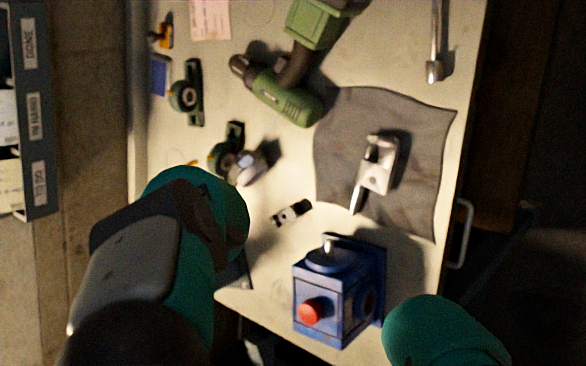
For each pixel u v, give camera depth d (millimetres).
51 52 1070
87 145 1185
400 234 879
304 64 885
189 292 93
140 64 1214
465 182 1447
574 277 1514
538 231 1555
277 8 956
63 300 1232
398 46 819
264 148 1041
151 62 1201
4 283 1108
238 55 989
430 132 810
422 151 825
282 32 959
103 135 1212
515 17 1288
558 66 1440
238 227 145
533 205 1550
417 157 833
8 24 988
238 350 1716
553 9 1232
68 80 1113
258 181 1069
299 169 994
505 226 1399
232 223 141
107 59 1174
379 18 831
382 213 893
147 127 1272
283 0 944
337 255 884
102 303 90
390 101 844
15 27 947
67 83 1113
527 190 1553
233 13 1027
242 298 1168
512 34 1300
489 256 1299
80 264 1246
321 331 874
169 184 116
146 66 1228
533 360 1636
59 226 1178
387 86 844
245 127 1064
